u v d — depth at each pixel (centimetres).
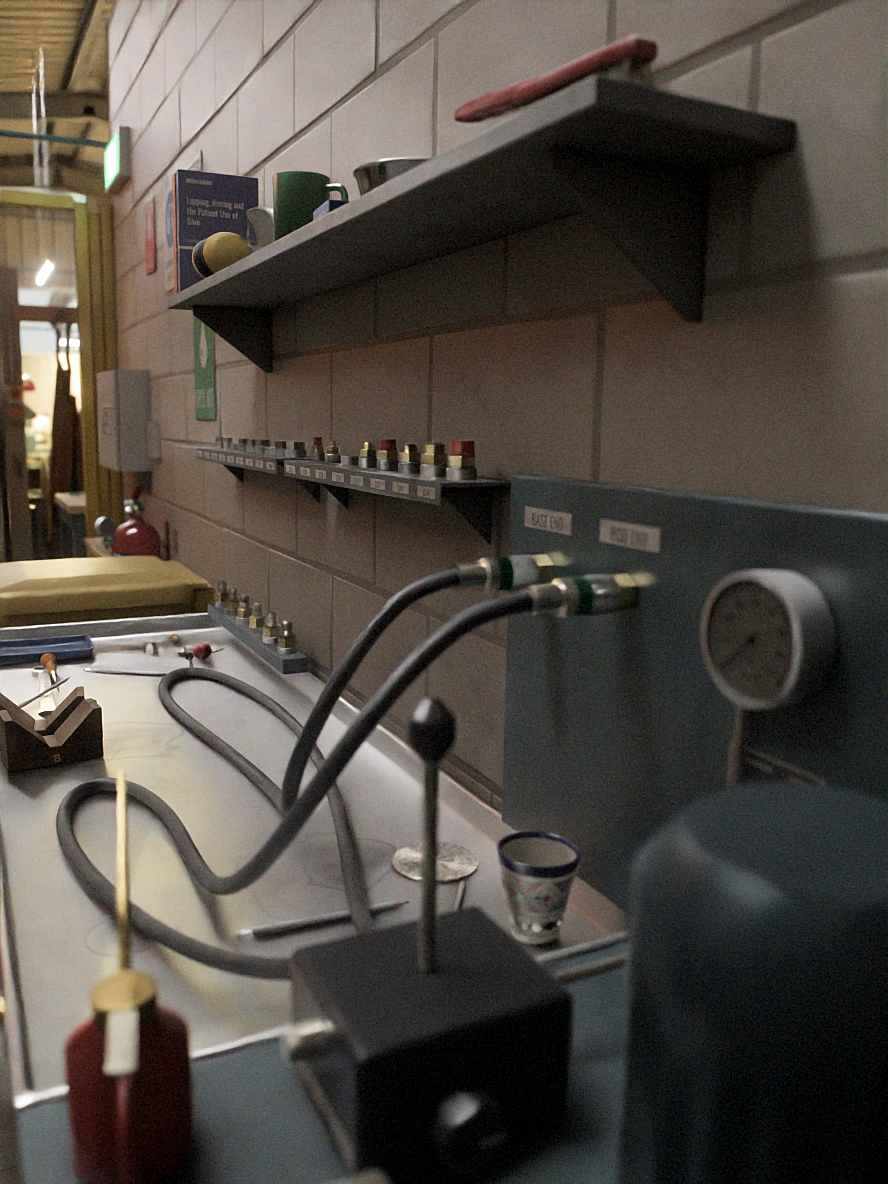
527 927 95.3
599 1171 61.0
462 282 124.3
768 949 40.3
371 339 152.3
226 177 187.2
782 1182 41.1
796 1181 41.0
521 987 64.4
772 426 78.8
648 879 46.9
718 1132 42.5
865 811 49.7
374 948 68.9
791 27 74.0
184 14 250.1
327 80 161.6
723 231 82.2
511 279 113.4
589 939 97.2
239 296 174.9
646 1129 47.9
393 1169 59.3
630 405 95.1
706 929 42.3
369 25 144.9
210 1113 65.6
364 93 148.2
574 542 97.7
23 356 1193.9
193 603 243.7
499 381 117.6
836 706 69.2
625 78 74.3
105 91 905.1
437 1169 61.0
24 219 1166.5
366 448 142.6
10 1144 165.7
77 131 1071.8
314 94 167.5
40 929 96.8
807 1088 39.7
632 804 91.8
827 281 72.8
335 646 175.9
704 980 41.9
